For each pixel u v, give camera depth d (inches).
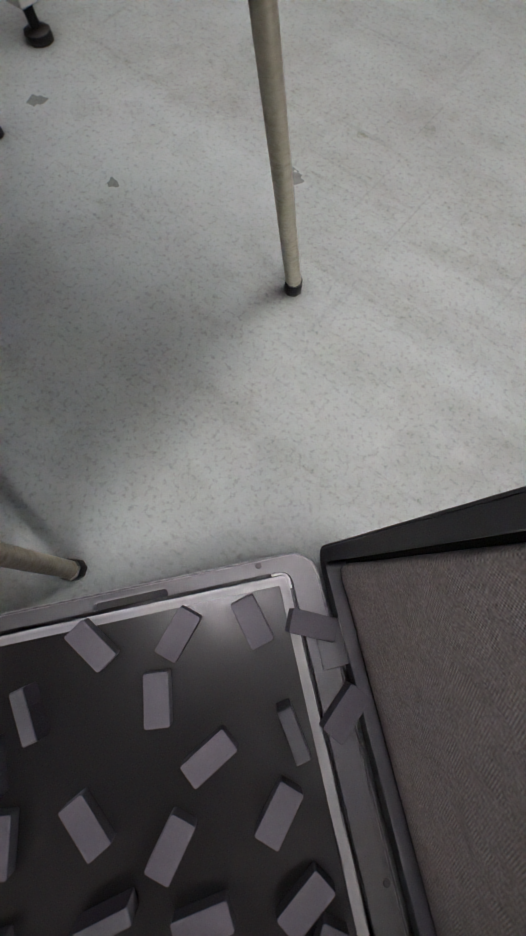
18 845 11.63
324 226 20.33
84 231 20.08
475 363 18.32
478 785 7.95
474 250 20.03
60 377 17.90
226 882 11.45
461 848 8.94
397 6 25.03
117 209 20.48
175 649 12.67
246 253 19.83
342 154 21.66
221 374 18.03
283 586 13.59
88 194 20.72
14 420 17.32
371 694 13.01
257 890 11.41
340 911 11.31
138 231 20.12
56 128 21.94
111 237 20.00
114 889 11.38
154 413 17.48
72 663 12.94
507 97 22.97
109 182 20.96
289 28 24.36
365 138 21.99
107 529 16.11
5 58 23.38
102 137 21.80
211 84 22.99
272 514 16.34
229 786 12.08
